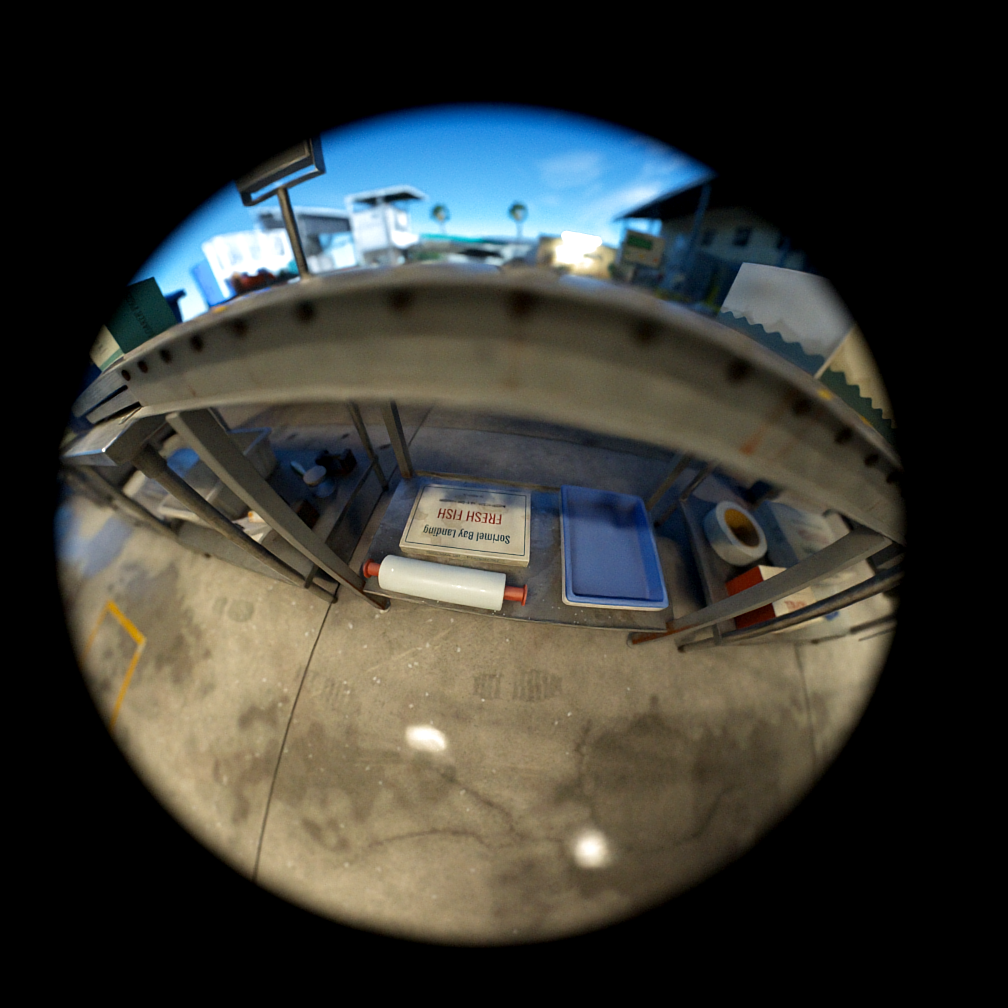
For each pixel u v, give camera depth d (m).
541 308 0.111
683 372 0.118
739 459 0.140
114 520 1.112
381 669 0.753
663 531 1.092
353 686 0.711
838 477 0.123
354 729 0.628
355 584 0.642
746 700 0.607
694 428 0.147
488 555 0.712
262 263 4.112
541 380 0.149
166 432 1.783
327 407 1.807
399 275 0.087
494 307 0.115
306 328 0.129
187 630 0.737
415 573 0.614
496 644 0.816
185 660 0.659
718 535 0.739
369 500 1.191
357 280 0.088
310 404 1.873
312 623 0.830
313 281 0.108
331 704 0.668
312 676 0.715
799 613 0.342
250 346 0.137
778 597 0.298
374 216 4.567
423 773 0.564
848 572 0.514
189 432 0.188
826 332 0.104
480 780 0.557
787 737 0.473
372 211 4.426
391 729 0.640
